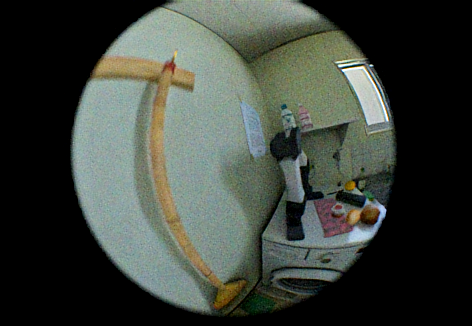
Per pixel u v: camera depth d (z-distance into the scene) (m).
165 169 0.097
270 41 0.460
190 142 0.180
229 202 0.235
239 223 0.248
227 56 0.401
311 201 0.360
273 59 0.604
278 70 0.611
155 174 0.083
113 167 0.057
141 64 0.067
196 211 0.158
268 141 0.586
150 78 0.097
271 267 0.210
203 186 0.186
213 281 0.069
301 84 0.508
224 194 0.227
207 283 0.081
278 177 0.671
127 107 0.076
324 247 0.090
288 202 0.286
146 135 0.110
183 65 0.169
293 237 0.193
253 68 0.790
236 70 0.444
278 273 0.150
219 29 0.326
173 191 0.134
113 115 0.055
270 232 0.268
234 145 0.294
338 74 0.232
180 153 0.159
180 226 0.088
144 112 0.105
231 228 0.218
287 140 0.218
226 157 0.257
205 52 0.246
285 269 0.150
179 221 0.091
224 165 0.246
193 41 0.191
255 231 0.312
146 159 0.107
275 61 0.599
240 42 0.505
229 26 0.303
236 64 0.476
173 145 0.150
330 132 0.423
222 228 0.195
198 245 0.131
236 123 0.325
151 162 0.083
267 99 0.757
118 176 0.062
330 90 0.345
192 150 0.181
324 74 0.330
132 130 0.089
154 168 0.083
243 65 0.601
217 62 0.302
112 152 0.057
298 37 0.297
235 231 0.226
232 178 0.261
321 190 0.407
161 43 0.091
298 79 0.512
